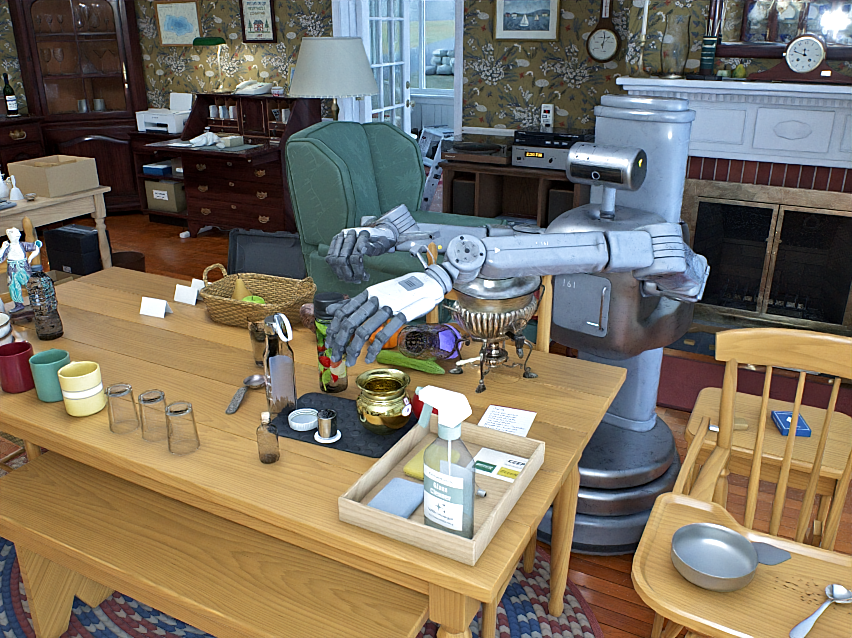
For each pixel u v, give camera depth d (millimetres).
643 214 2090
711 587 1034
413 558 1145
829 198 3514
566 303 2133
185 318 2092
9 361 1630
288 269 4239
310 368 1783
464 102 4810
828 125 3396
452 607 1210
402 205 1766
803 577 1077
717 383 3299
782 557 1057
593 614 2011
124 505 1762
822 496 1871
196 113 5461
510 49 4548
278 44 5333
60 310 2157
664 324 2153
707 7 3524
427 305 1380
